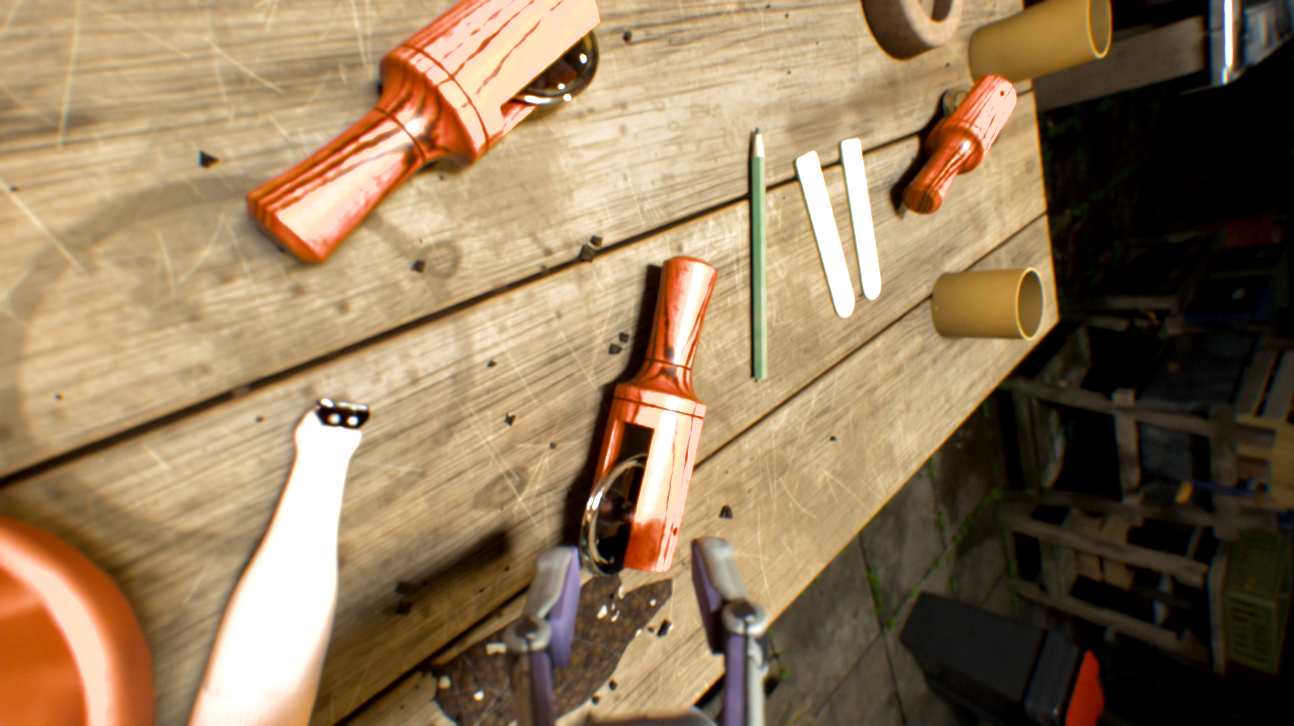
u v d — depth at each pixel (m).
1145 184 3.590
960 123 0.367
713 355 0.282
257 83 0.166
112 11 0.148
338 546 0.184
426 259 0.198
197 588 0.162
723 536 0.291
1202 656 1.991
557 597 0.156
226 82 0.162
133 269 0.152
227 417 0.165
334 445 0.166
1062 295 2.732
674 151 0.263
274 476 0.172
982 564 2.336
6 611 0.093
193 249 0.159
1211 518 1.867
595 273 0.239
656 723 0.080
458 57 0.163
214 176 0.161
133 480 0.153
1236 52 0.655
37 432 0.142
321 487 0.163
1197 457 1.880
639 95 0.250
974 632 1.810
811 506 0.334
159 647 0.158
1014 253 0.498
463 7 0.171
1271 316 2.623
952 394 0.437
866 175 0.356
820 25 0.324
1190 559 2.000
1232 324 2.389
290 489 0.162
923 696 2.077
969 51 0.431
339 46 0.179
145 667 0.120
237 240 0.165
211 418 0.162
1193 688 4.721
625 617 0.250
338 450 0.167
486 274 0.211
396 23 0.189
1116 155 3.210
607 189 0.242
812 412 0.331
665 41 0.257
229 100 0.163
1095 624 3.261
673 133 0.262
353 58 0.181
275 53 0.169
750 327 0.297
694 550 0.178
